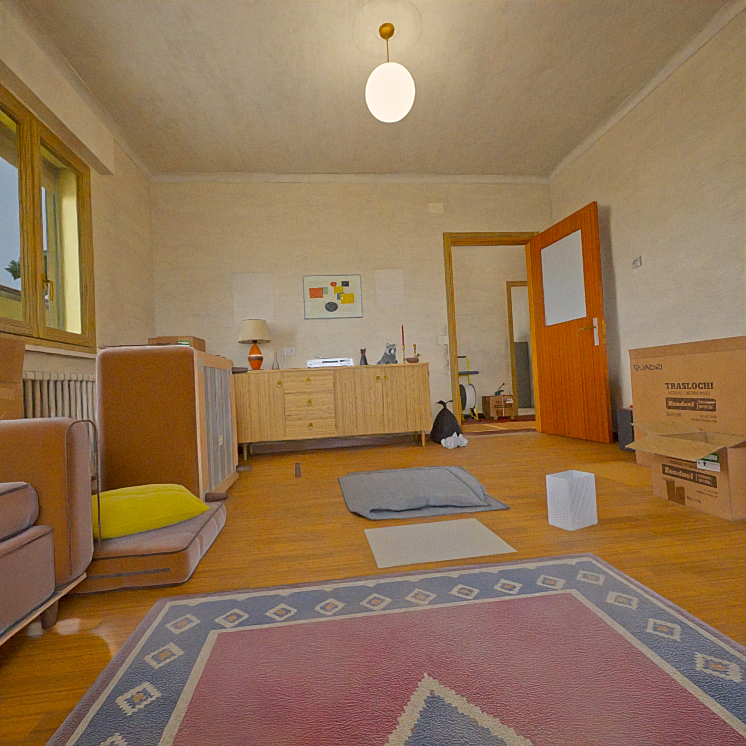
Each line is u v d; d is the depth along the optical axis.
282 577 1.328
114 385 1.896
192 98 2.994
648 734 0.678
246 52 2.613
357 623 1.038
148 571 1.277
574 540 1.502
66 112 2.521
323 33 2.502
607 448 3.290
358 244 4.219
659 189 3.059
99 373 1.897
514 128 3.556
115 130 3.282
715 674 0.803
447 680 0.824
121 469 1.888
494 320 6.501
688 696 0.753
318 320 4.149
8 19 2.066
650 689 0.774
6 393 1.553
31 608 0.963
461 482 2.362
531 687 0.794
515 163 4.139
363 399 3.733
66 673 0.915
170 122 3.245
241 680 0.855
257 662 0.909
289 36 2.511
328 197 4.199
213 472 2.181
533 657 0.879
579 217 3.679
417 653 0.911
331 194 4.203
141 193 3.801
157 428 1.911
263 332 3.773
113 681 0.872
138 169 3.761
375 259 4.234
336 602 1.144
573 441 3.720
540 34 2.592
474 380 6.434
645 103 3.148
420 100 3.142
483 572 1.277
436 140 3.674
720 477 1.642
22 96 2.254
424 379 3.802
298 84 2.911
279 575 1.343
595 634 0.945
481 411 6.432
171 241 4.012
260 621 1.070
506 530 1.635
